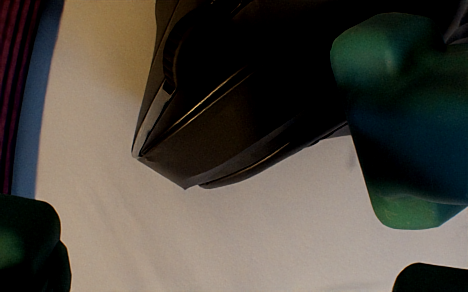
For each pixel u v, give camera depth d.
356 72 0.190
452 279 0.154
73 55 0.282
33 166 0.280
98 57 0.282
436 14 0.228
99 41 0.282
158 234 0.285
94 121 0.282
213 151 0.232
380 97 0.184
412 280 0.156
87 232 0.282
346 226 0.292
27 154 0.280
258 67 0.222
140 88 0.284
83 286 0.282
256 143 0.231
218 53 0.231
